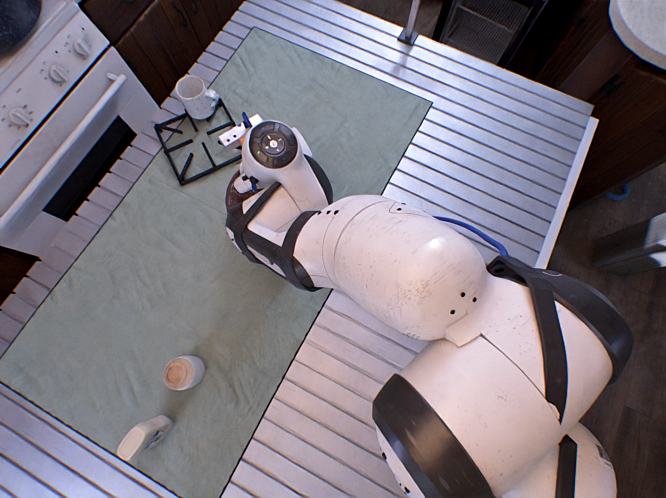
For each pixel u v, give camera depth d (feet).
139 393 2.761
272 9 3.913
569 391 0.714
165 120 3.485
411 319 0.775
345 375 2.817
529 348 0.740
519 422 0.684
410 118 3.517
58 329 2.894
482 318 0.798
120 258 3.073
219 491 2.575
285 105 3.546
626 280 5.503
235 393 2.767
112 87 3.604
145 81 4.444
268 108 3.534
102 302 2.961
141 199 3.235
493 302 0.815
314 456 2.649
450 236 0.794
